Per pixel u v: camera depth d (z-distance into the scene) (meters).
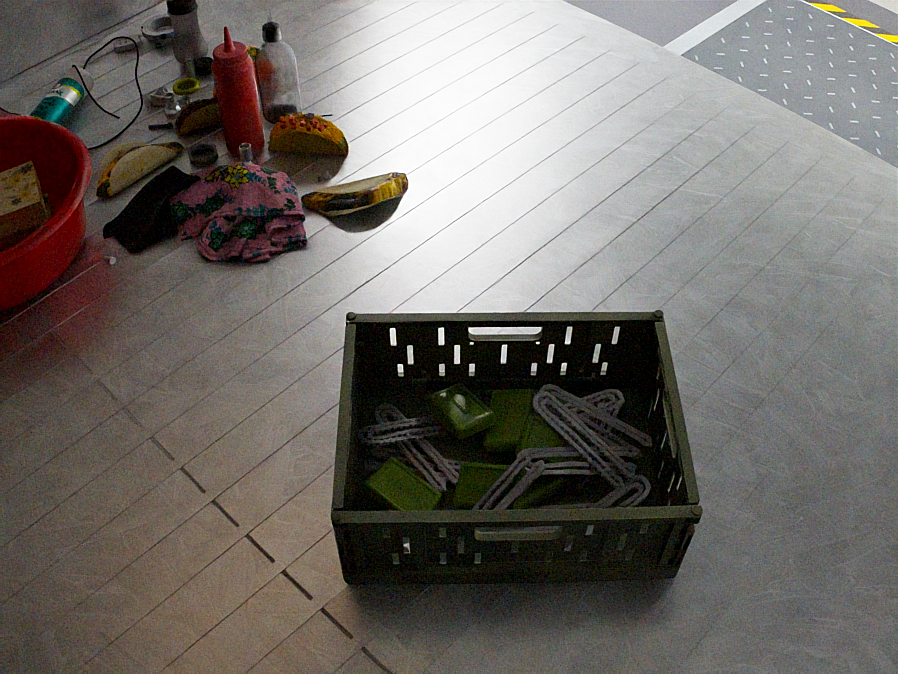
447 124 1.667
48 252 1.346
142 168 1.571
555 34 1.873
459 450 1.214
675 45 3.536
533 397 1.211
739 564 1.108
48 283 1.386
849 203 1.541
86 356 1.320
